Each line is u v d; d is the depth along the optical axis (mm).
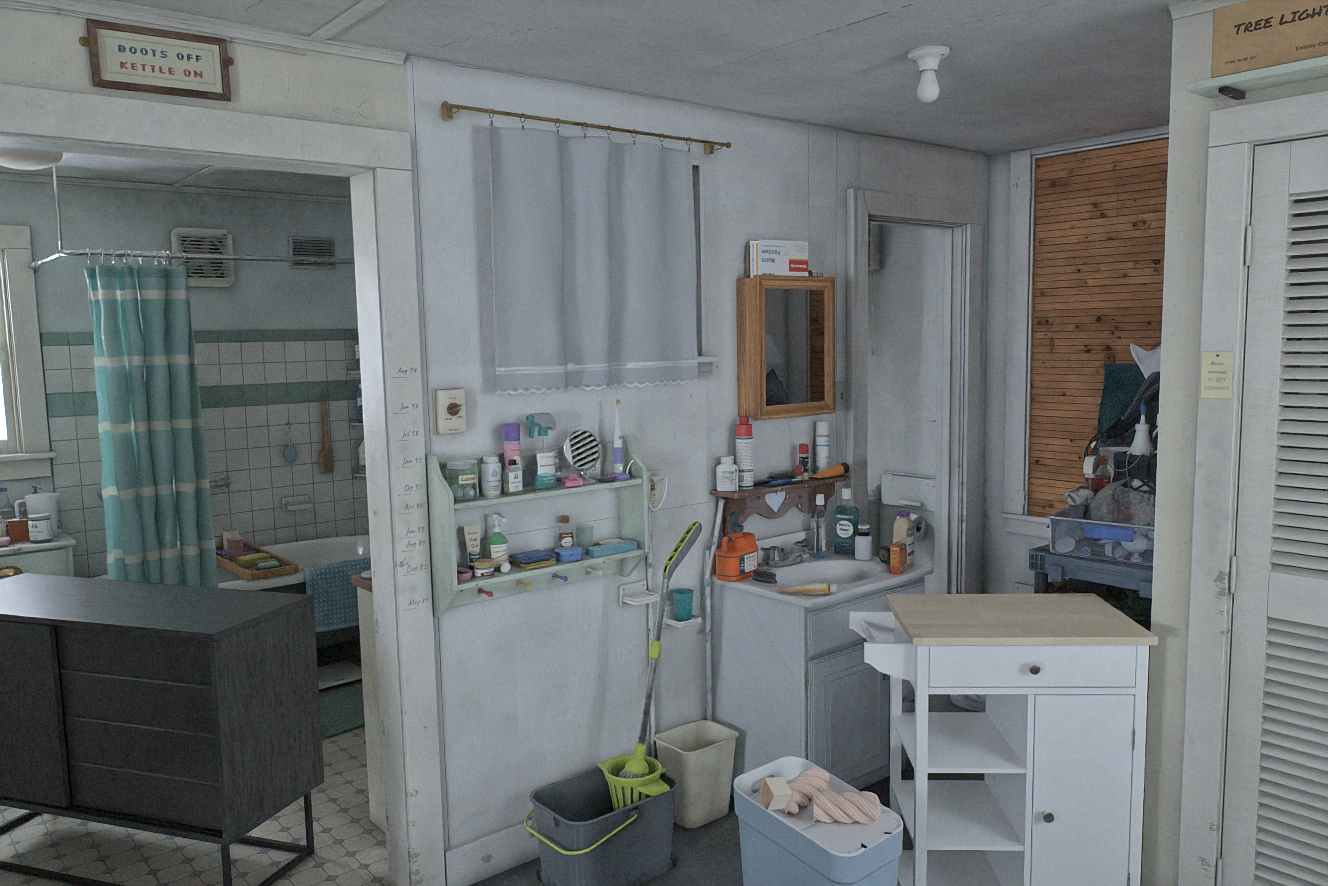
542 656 3115
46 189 4479
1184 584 2515
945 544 4572
